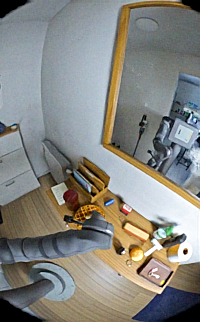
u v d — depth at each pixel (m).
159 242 0.389
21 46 0.388
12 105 0.785
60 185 0.639
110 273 0.632
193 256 0.302
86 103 0.508
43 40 0.505
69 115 0.677
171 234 0.418
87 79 0.428
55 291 0.287
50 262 0.629
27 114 1.000
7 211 0.945
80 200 0.584
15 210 1.013
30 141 1.216
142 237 0.407
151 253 0.341
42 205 1.215
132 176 0.487
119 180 0.569
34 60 0.640
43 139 1.370
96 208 0.543
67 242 0.170
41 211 1.138
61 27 0.304
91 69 0.382
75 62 0.422
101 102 0.437
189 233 0.323
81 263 0.707
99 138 0.549
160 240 0.398
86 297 0.331
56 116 0.846
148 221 0.503
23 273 0.364
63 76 0.549
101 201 0.598
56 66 0.557
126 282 0.524
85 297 0.329
